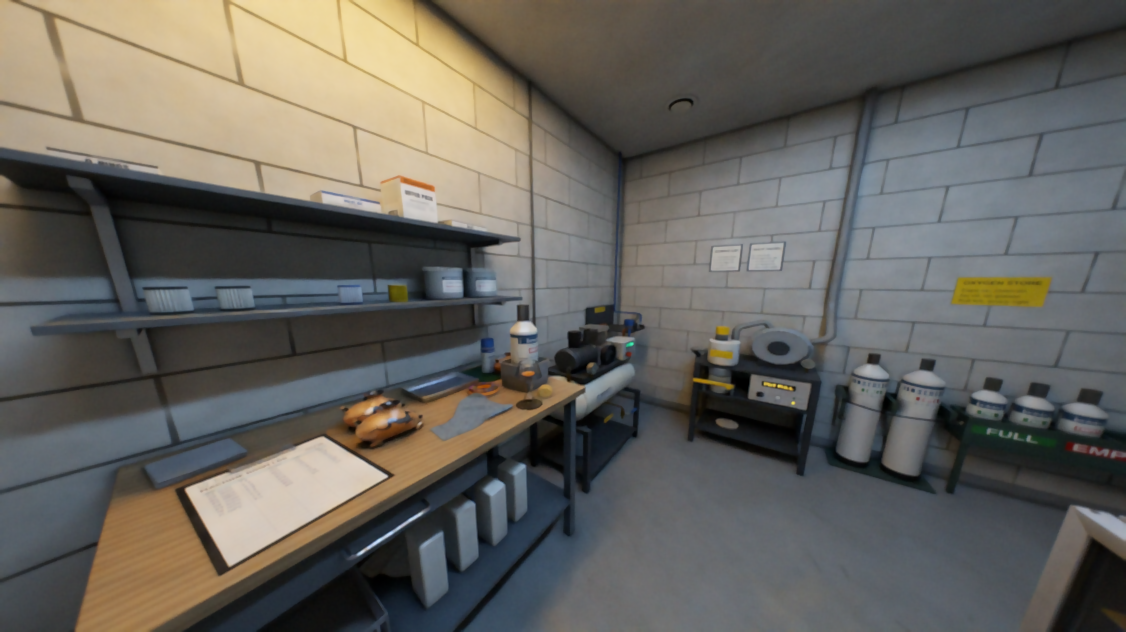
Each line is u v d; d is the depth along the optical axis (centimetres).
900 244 148.9
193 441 67.9
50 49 49.9
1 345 49.6
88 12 52.2
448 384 107.9
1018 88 122.4
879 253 153.7
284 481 55.5
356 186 87.7
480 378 114.4
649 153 214.3
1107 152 113.3
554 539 116.2
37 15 48.8
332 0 78.4
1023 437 125.8
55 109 50.8
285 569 41.2
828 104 155.3
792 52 120.1
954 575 102.4
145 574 38.2
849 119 152.4
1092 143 114.8
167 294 53.7
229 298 60.1
